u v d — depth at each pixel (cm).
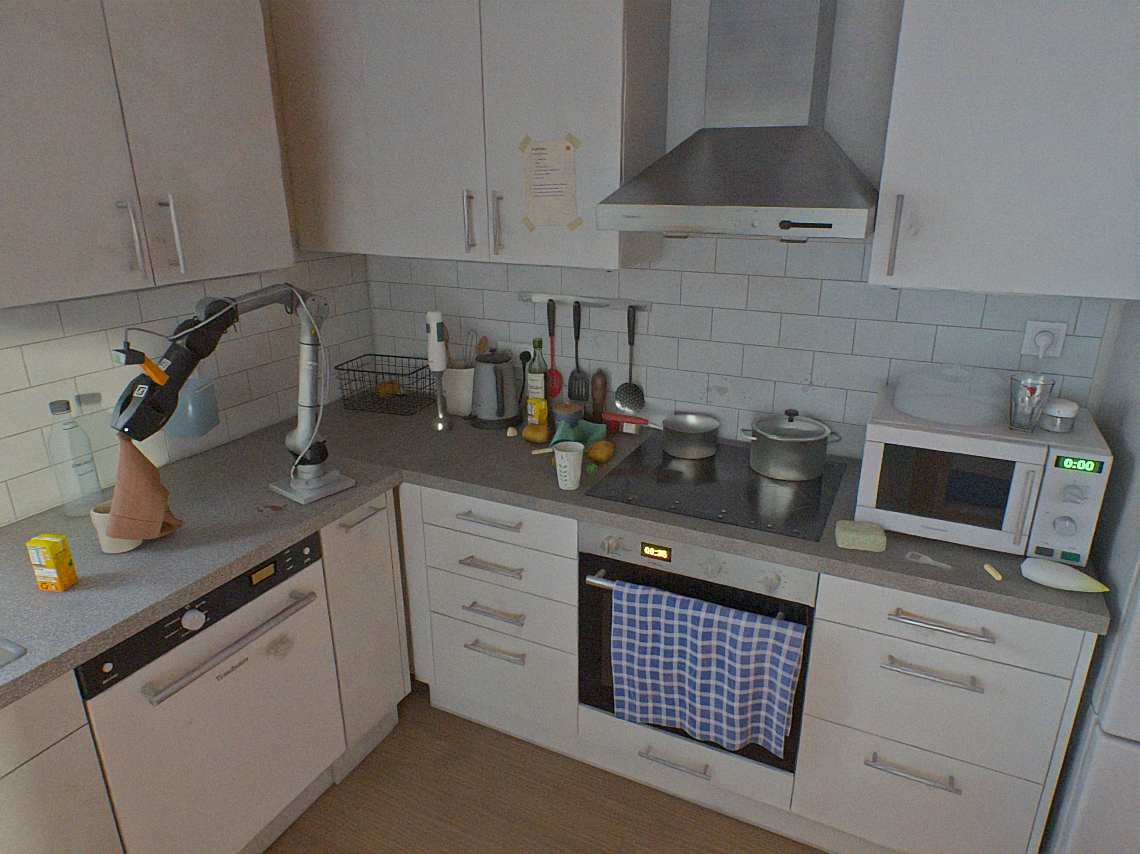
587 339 236.1
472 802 207.1
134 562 154.4
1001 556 156.5
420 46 194.9
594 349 236.0
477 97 192.1
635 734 200.5
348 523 192.0
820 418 210.6
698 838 195.9
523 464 205.9
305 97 218.6
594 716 205.1
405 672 225.0
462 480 195.3
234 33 169.7
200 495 186.4
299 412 183.4
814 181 155.5
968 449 152.3
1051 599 140.8
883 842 176.2
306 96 218.4
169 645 148.3
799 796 182.9
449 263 250.7
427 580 218.7
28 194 136.4
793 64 165.9
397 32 196.7
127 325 190.4
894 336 195.5
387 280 264.6
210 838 165.5
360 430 233.1
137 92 151.7
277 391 237.9
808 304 202.7
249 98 175.7
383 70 202.0
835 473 198.6
